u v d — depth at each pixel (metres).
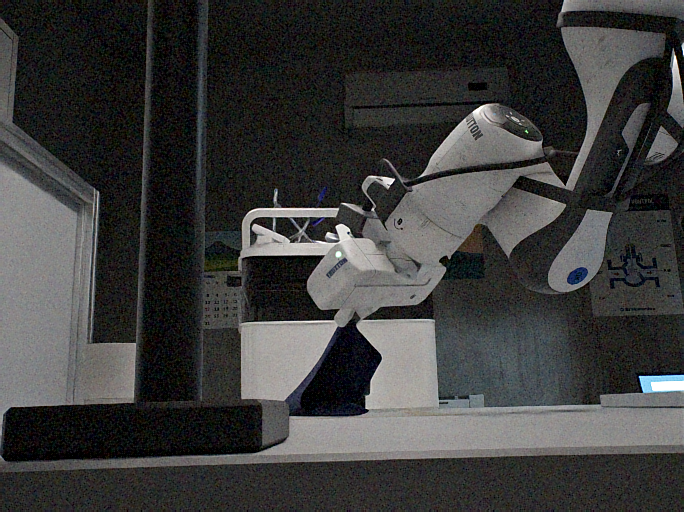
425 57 3.530
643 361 3.168
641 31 0.604
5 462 0.152
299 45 3.523
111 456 0.156
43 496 0.143
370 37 3.468
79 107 3.133
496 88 3.263
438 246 0.740
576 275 0.699
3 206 1.350
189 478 0.143
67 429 0.156
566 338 3.200
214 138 3.462
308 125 3.465
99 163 3.349
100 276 3.310
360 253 0.742
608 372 3.161
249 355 1.077
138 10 3.183
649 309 3.214
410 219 0.737
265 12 3.224
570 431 0.217
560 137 3.416
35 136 2.695
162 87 0.197
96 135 3.324
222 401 0.158
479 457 0.143
